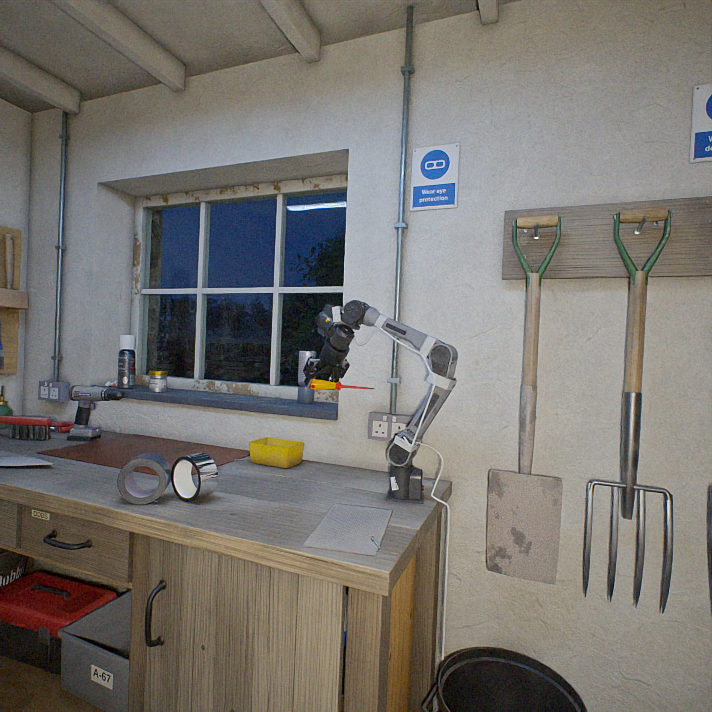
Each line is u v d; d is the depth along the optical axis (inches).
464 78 55.12
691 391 46.48
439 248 56.15
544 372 51.64
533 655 51.92
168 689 40.10
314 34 60.68
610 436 49.16
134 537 42.72
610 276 48.03
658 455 47.52
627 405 45.59
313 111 62.72
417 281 57.16
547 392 51.51
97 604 60.56
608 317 49.29
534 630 51.90
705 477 46.01
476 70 54.60
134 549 42.71
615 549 45.08
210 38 64.51
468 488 54.71
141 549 42.39
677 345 46.95
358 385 60.05
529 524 48.53
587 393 50.01
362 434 59.80
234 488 48.93
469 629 54.58
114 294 82.26
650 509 47.76
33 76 72.41
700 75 46.33
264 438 62.86
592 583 49.73
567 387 50.75
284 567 34.95
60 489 46.26
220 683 38.03
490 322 53.86
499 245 53.52
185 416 70.75
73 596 61.80
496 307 53.61
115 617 61.37
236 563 37.49
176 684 39.77
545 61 51.76
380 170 59.06
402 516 42.73
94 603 60.43
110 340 81.90
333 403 69.29
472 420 54.57
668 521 43.73
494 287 53.71
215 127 68.89
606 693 49.18
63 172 80.18
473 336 54.58
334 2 56.82
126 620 63.00
